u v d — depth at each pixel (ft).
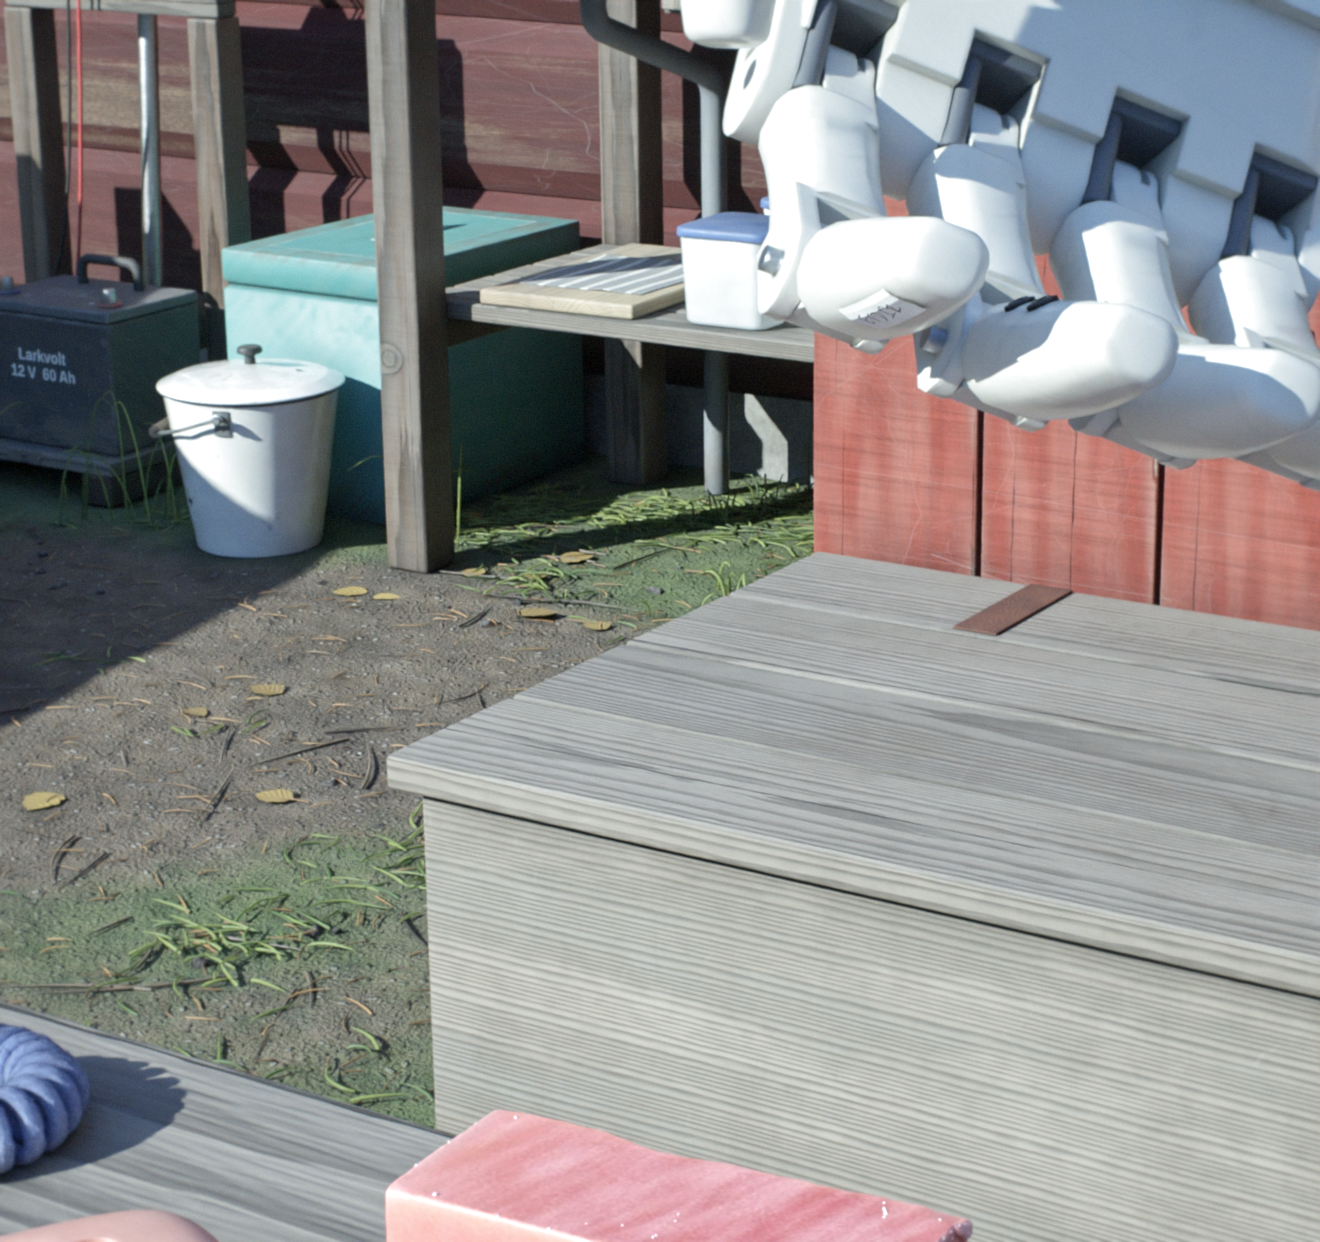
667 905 5.453
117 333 13.129
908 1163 5.310
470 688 10.792
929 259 1.009
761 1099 5.452
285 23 14.438
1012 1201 5.210
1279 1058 4.854
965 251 1.012
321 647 11.302
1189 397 1.075
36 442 13.498
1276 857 5.116
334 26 14.285
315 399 12.273
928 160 1.226
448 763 5.612
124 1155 1.614
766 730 5.763
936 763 5.577
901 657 6.179
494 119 13.889
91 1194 1.573
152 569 12.307
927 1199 5.308
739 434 13.618
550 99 13.693
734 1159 5.522
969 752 5.631
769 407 13.503
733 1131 5.506
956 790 5.442
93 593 12.023
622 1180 1.128
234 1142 1.627
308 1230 1.534
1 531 12.884
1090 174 1.255
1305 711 5.827
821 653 6.211
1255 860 5.104
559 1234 1.088
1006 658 6.163
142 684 10.859
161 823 9.576
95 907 8.918
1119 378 1.011
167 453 13.443
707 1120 5.533
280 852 9.296
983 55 1.246
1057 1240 5.181
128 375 13.228
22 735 10.358
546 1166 1.139
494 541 12.553
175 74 14.854
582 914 5.567
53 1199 1.569
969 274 1.013
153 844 9.407
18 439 13.554
